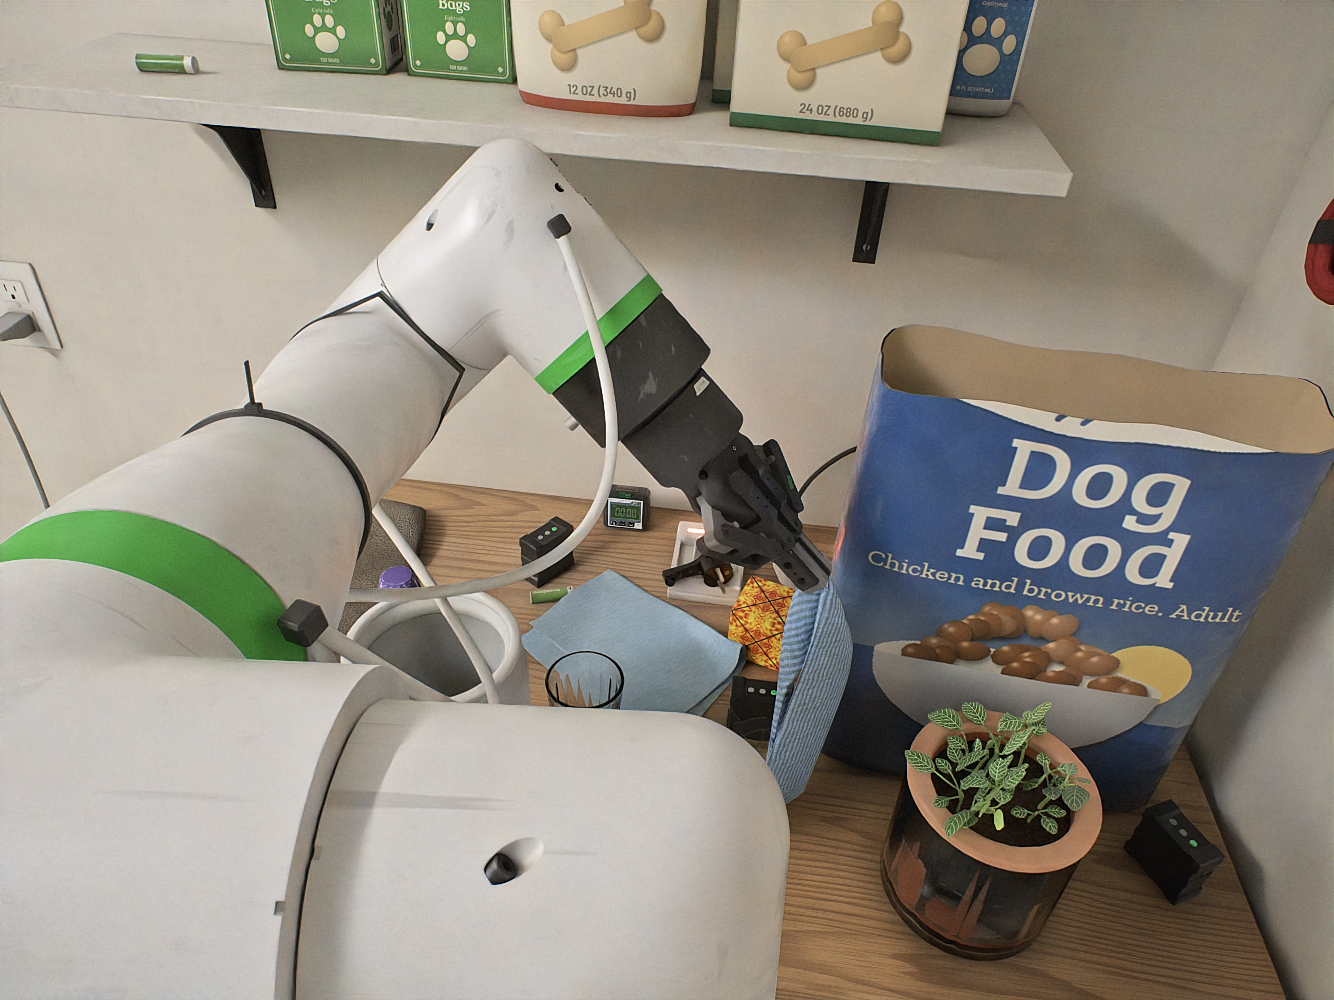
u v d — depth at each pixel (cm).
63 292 113.2
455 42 82.6
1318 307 82.7
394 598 50.3
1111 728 79.1
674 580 103.6
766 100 74.4
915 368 75.8
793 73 72.8
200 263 108.5
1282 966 77.4
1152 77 84.9
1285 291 88.2
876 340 103.6
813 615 68.0
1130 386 73.6
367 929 21.7
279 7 81.4
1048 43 84.4
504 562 110.6
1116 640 73.6
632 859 22.5
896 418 67.7
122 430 124.9
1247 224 91.4
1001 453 66.2
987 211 93.8
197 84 78.9
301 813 21.8
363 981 21.6
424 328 58.0
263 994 20.6
